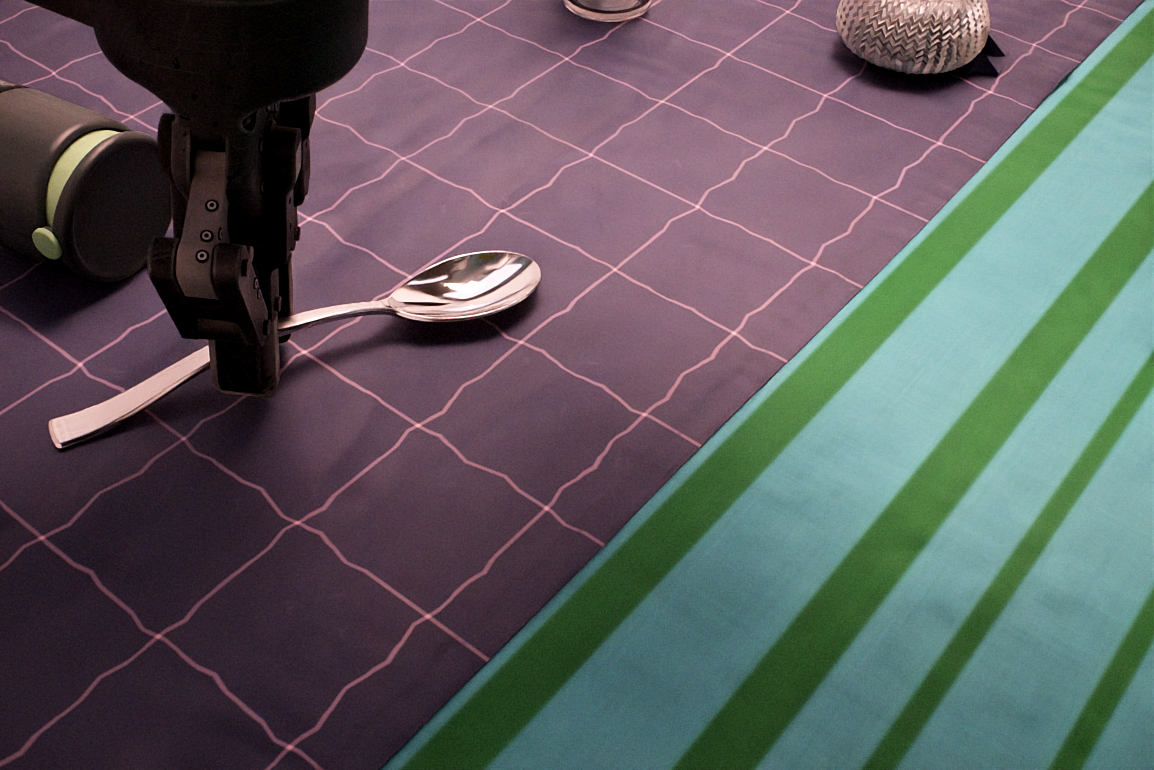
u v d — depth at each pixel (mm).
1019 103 616
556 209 542
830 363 483
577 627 395
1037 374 484
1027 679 389
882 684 385
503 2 664
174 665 379
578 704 376
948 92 620
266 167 380
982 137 594
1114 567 420
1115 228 550
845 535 425
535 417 456
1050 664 393
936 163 578
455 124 583
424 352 477
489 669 383
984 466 450
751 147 580
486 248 522
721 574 412
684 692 380
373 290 500
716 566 414
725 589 407
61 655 379
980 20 613
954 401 472
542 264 516
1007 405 471
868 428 460
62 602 393
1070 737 375
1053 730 377
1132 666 394
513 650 388
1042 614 406
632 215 541
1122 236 547
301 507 423
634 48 637
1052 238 544
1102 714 381
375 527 418
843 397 471
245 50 335
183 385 460
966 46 613
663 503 431
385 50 626
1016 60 639
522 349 480
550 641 391
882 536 425
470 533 418
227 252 351
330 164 558
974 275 524
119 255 488
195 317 380
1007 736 375
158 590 397
